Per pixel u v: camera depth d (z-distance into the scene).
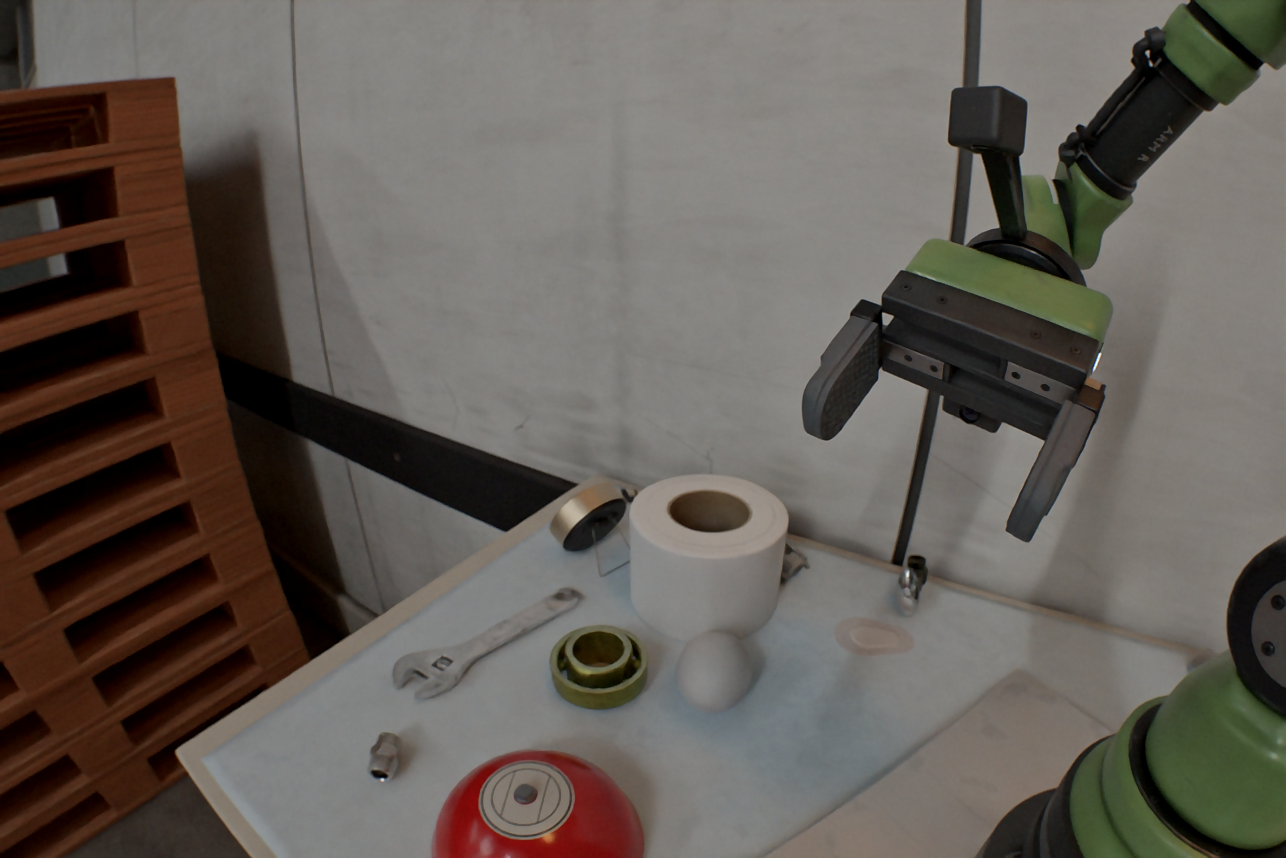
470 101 0.810
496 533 1.122
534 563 0.692
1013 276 0.245
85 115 0.935
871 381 0.283
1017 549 0.615
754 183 0.642
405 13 0.817
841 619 0.600
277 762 0.419
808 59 0.560
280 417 1.453
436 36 0.801
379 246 1.031
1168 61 0.191
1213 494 0.475
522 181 0.811
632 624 0.601
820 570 0.678
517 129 0.784
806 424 0.264
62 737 0.935
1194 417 0.468
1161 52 0.192
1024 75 0.458
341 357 1.226
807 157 0.601
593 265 0.797
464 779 0.380
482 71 0.780
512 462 1.008
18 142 1.026
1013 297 0.238
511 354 0.936
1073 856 0.223
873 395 0.654
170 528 1.230
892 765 0.433
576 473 0.948
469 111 0.817
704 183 0.674
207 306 1.608
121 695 1.077
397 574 1.423
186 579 1.278
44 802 0.896
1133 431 0.508
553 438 0.949
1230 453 0.455
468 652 0.543
